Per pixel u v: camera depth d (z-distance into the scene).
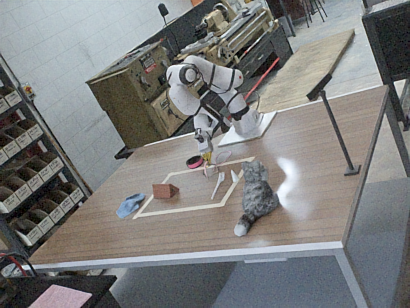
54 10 5.271
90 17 5.681
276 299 2.430
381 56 3.572
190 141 3.272
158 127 4.490
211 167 2.723
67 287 2.123
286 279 2.527
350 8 8.033
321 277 2.421
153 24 6.592
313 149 2.349
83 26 5.571
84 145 5.313
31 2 5.046
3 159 3.369
